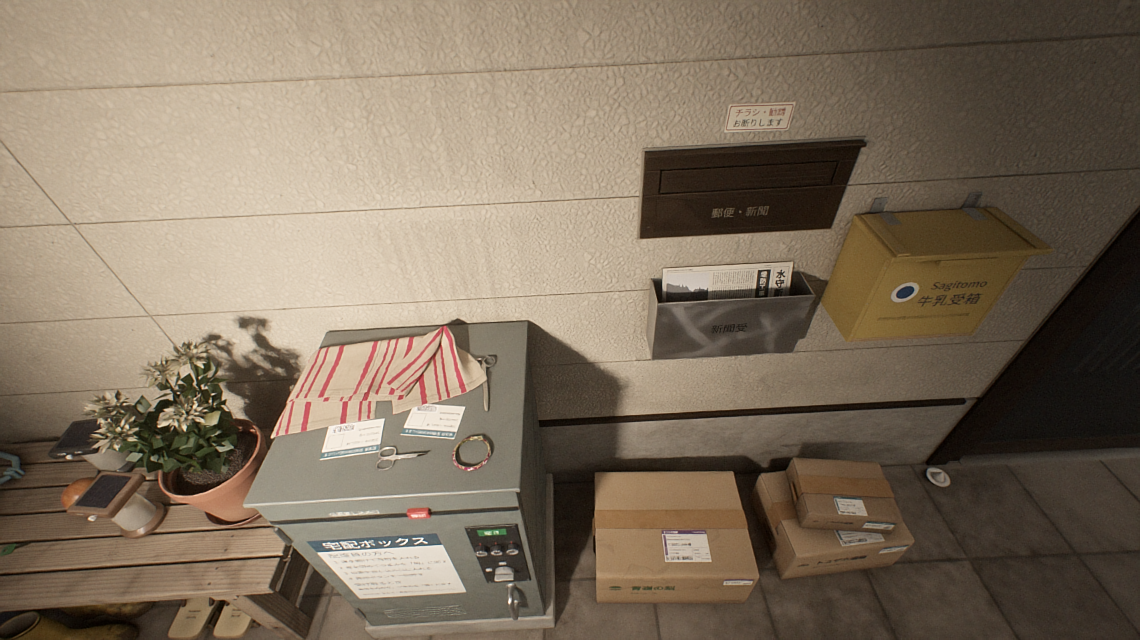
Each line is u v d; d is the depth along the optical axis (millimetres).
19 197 870
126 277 993
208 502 1004
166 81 754
